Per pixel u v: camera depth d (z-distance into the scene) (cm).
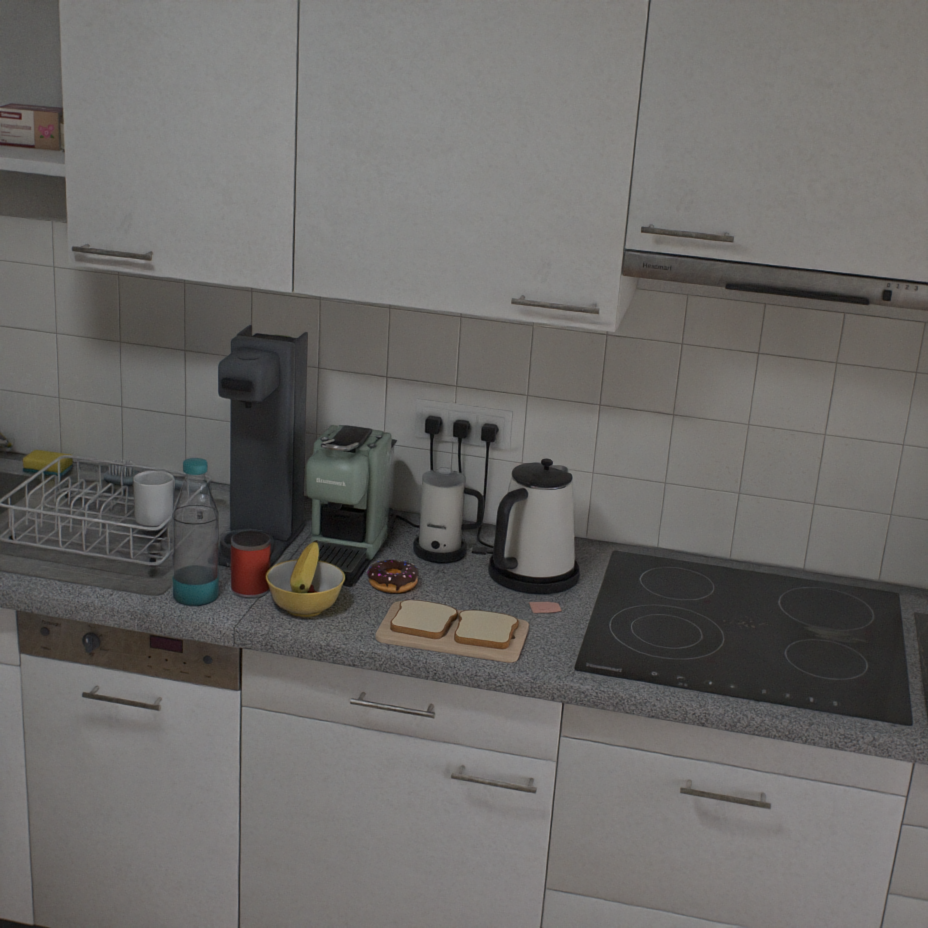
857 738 246.8
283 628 268.1
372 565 286.5
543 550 285.3
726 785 259.8
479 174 258.3
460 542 299.3
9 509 296.9
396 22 252.6
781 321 287.9
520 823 272.2
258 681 274.5
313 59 258.0
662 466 303.6
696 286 289.9
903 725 249.5
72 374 327.4
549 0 245.6
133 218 275.9
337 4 253.8
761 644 272.5
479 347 303.7
